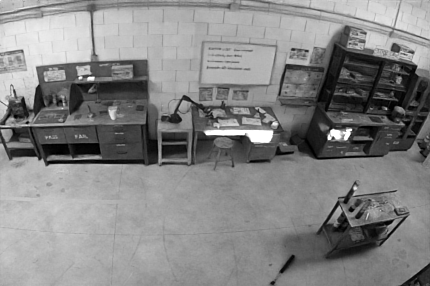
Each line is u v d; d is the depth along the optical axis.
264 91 4.676
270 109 4.820
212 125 4.312
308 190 4.409
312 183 4.540
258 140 4.458
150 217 3.811
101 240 3.427
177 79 4.374
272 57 4.251
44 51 3.719
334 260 3.379
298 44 4.135
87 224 3.597
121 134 4.127
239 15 3.757
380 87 4.356
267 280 3.153
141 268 3.178
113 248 3.356
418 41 4.089
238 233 3.707
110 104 4.350
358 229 3.471
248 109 4.749
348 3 3.658
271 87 4.636
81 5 3.356
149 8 3.554
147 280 3.056
